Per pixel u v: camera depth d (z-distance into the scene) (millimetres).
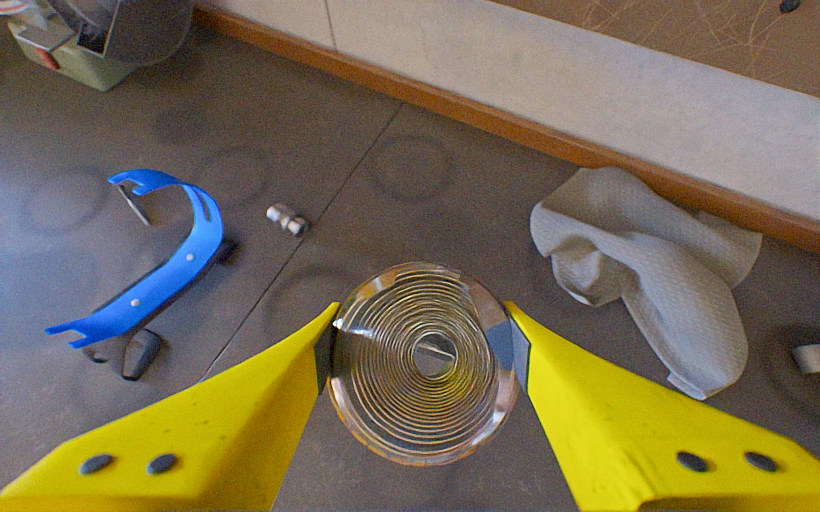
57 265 395
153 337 359
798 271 387
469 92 461
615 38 336
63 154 460
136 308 333
